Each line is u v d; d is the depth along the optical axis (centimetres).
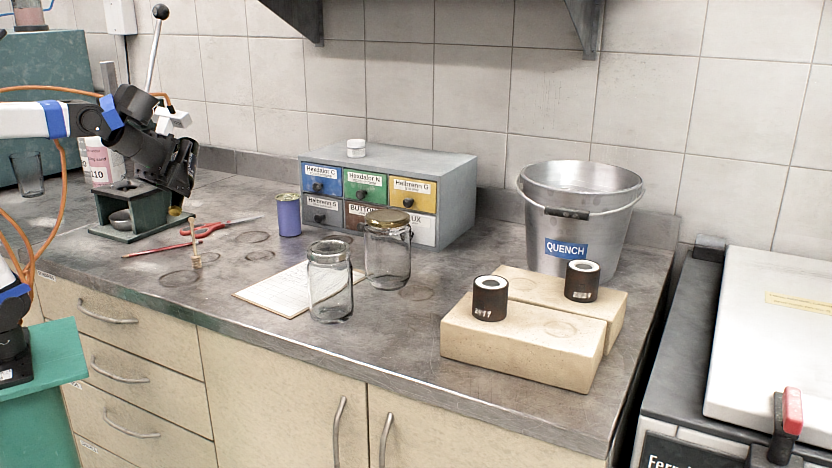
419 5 145.6
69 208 160.7
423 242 133.9
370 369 92.4
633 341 98.9
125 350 129.6
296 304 109.8
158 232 143.9
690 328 98.8
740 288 105.2
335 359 95.4
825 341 88.5
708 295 109.9
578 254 114.4
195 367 117.9
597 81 131.7
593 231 112.0
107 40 202.6
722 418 75.8
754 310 97.7
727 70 118.9
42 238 140.3
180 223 149.3
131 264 126.8
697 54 120.6
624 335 100.7
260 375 108.9
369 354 95.2
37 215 155.4
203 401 120.4
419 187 129.8
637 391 105.7
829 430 70.0
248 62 176.4
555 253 116.1
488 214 153.5
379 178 134.0
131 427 138.3
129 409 136.0
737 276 109.8
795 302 100.1
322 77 165.7
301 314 107.2
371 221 111.1
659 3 120.9
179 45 187.4
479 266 126.6
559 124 138.8
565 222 112.3
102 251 133.2
